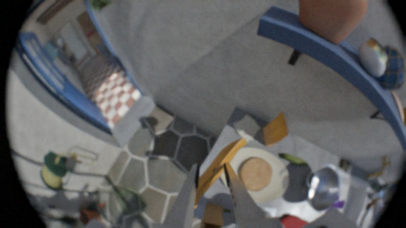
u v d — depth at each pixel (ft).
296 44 0.438
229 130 1.986
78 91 4.129
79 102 3.418
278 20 0.447
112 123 5.286
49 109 1.227
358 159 1.035
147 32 1.761
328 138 1.361
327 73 0.802
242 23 0.972
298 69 1.004
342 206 0.973
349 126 0.927
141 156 4.400
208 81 2.062
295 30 0.393
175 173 4.059
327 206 0.768
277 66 1.138
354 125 0.850
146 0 1.156
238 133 1.919
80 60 11.471
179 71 2.295
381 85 0.220
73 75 6.492
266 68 1.243
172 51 1.886
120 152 4.870
